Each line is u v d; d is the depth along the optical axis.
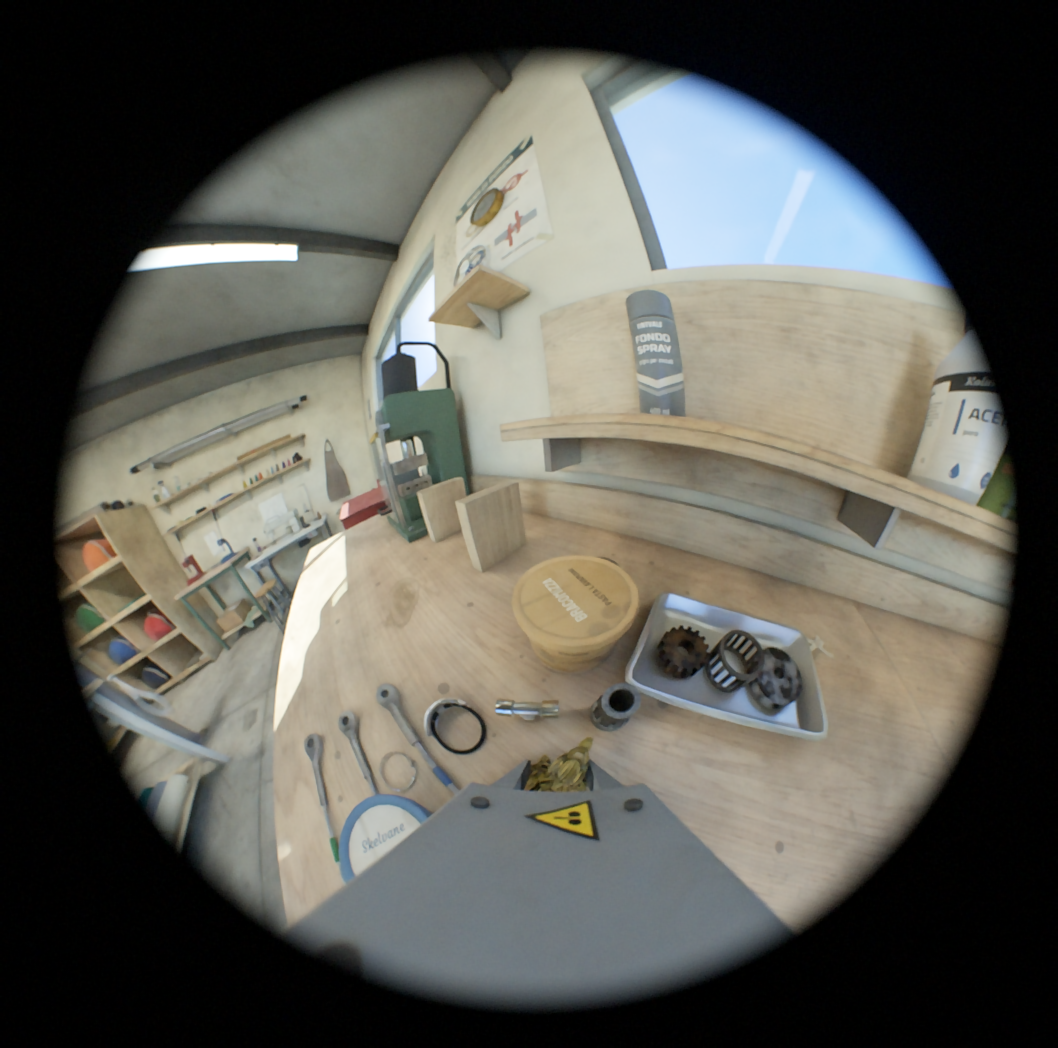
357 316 0.790
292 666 0.118
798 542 0.153
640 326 0.147
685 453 0.265
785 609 0.139
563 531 0.449
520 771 0.064
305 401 1.137
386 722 0.109
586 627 0.144
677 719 0.101
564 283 0.223
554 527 0.470
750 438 0.108
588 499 0.432
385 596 0.292
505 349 0.399
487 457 0.618
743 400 0.157
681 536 0.324
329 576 0.343
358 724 0.095
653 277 0.133
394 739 0.095
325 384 1.268
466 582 0.323
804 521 0.146
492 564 0.357
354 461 2.014
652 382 0.180
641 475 0.335
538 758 0.098
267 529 0.972
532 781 0.066
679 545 0.333
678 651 0.151
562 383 0.346
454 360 0.521
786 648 0.095
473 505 0.299
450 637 0.225
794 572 0.165
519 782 0.055
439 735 0.111
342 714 0.093
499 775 0.083
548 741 0.112
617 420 0.196
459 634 0.229
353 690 0.129
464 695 0.155
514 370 0.418
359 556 0.427
